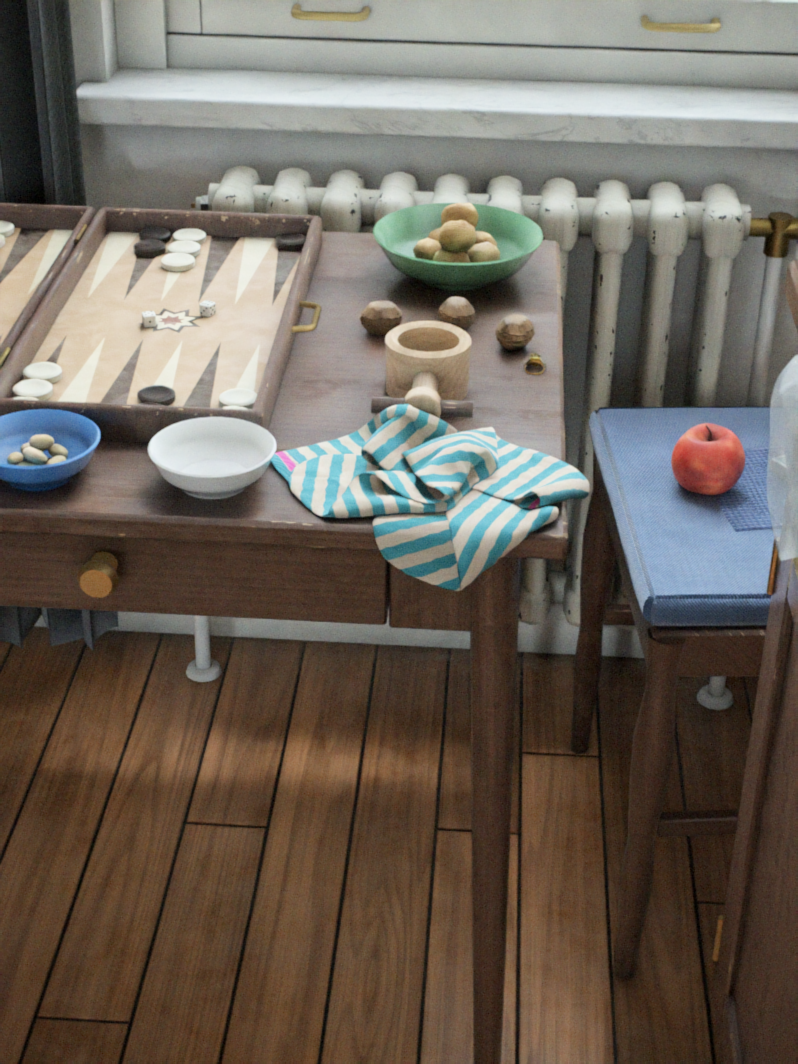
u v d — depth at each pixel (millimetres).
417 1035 1753
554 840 2010
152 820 2030
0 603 1434
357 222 1908
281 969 1828
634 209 1909
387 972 1826
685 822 1722
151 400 1464
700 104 1947
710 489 1729
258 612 1420
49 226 1821
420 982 1815
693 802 2074
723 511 1717
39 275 1714
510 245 1772
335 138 1998
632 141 1925
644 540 1673
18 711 2208
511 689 1434
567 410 2155
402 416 1410
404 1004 1788
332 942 1863
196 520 1328
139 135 2013
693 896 1938
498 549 1305
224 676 2286
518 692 2259
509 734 1456
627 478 1778
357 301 1692
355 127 1939
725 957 1541
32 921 1884
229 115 1942
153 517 1330
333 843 2000
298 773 2109
